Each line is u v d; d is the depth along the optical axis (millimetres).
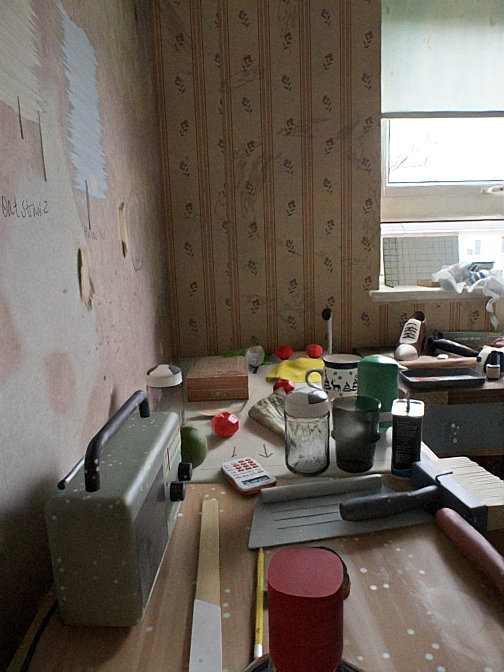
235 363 1239
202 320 1659
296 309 1664
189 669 407
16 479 493
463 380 1184
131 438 569
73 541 433
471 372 1266
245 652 429
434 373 1283
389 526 610
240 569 543
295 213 1601
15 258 513
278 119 1542
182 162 1556
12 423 491
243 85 1518
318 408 730
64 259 662
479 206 1818
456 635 437
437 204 1811
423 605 476
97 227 829
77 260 716
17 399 505
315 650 197
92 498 433
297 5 1477
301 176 1579
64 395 642
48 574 560
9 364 490
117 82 1012
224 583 521
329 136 1557
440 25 1576
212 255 1618
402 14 1566
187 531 621
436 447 1220
